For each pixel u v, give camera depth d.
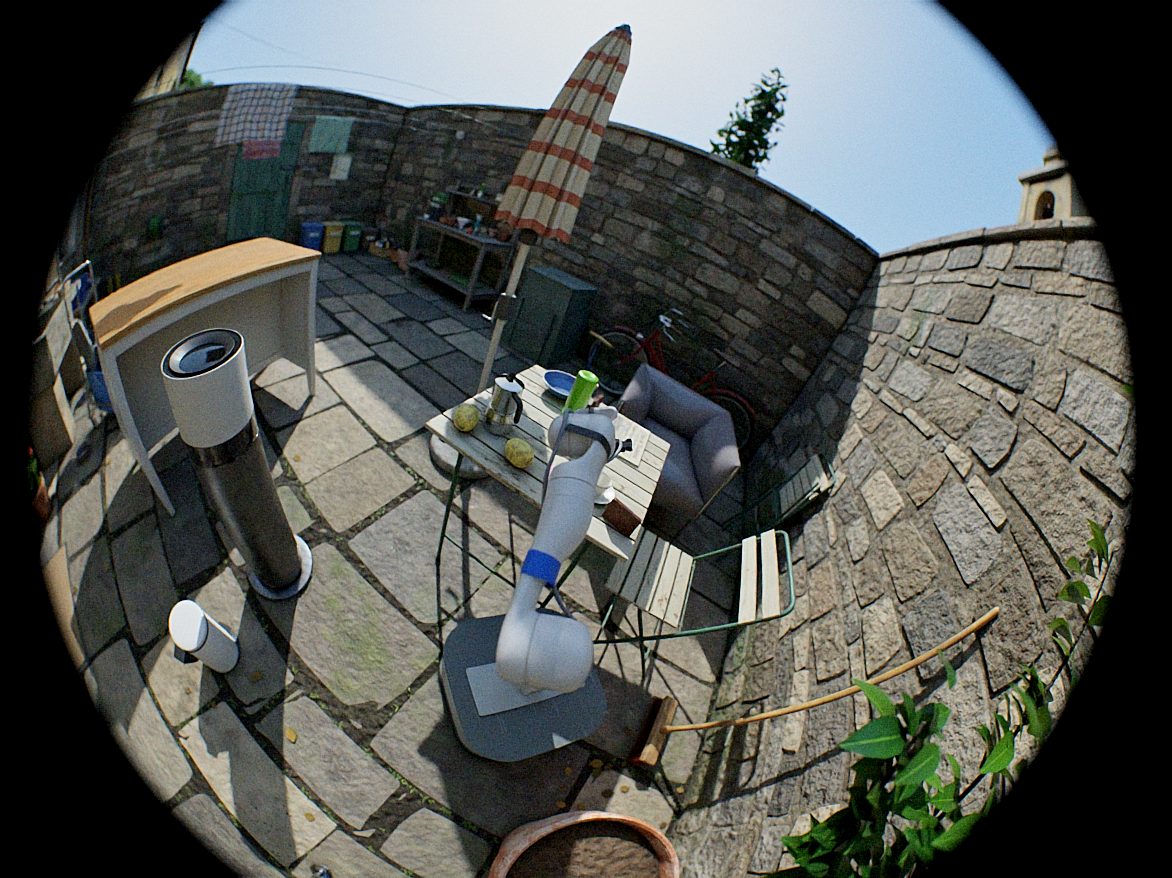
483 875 0.372
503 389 0.927
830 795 0.346
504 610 1.273
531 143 0.968
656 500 1.773
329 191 3.285
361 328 2.478
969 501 0.536
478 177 3.360
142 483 0.631
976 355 0.651
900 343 1.324
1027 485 0.303
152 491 0.665
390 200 4.079
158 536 0.588
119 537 0.389
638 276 3.096
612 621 1.418
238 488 0.573
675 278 2.944
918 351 1.107
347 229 3.735
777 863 0.242
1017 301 0.397
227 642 0.538
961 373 0.743
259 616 0.740
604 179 2.819
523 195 1.039
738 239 2.541
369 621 0.984
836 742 0.492
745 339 2.873
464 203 3.582
